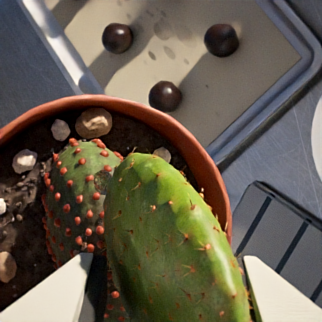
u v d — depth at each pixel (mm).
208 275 68
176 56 567
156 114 158
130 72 591
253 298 86
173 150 168
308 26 508
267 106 512
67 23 630
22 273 159
